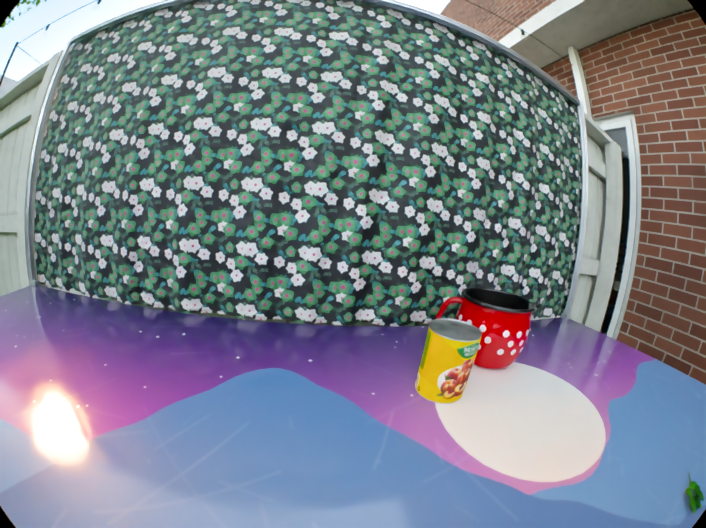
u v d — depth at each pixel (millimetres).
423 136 495
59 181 330
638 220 778
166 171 416
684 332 421
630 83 563
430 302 587
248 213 471
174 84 373
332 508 140
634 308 779
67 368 175
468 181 541
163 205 431
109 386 194
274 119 439
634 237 815
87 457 90
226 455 174
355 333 508
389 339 493
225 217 471
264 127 442
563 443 182
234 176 457
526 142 547
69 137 311
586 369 343
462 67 483
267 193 466
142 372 248
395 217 528
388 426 251
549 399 276
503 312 354
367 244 528
